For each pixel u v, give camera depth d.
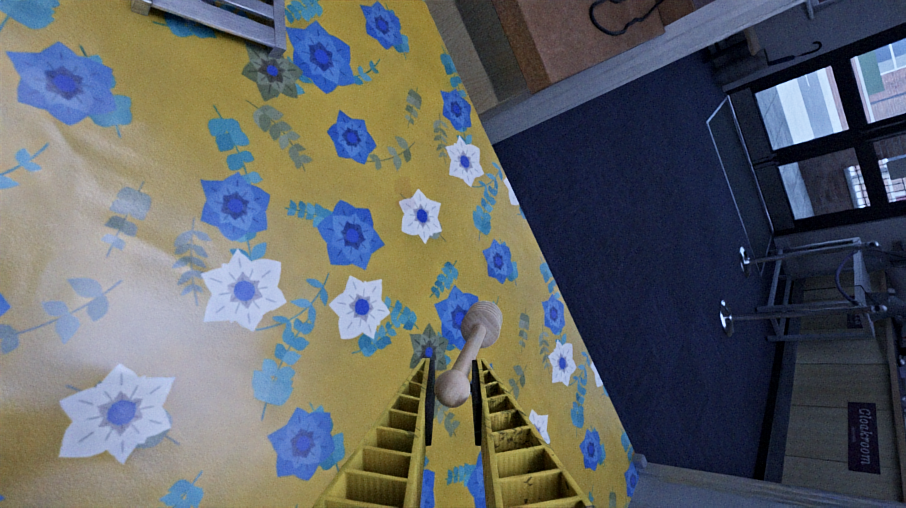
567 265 2.249
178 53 0.412
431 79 0.639
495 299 0.648
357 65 0.552
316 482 0.428
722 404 3.355
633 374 2.510
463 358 0.175
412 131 0.596
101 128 0.362
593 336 2.296
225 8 0.450
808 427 3.645
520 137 2.168
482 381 0.158
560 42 0.695
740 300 4.130
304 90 0.495
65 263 0.332
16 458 0.297
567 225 2.317
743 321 4.078
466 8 0.714
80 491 0.315
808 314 3.354
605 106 2.889
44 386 0.312
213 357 0.387
